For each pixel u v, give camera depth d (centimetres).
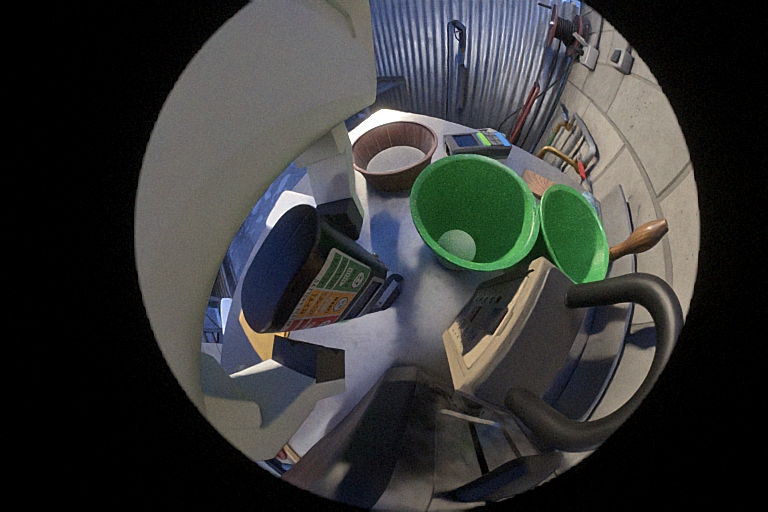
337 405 10.9
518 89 78.4
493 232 14.0
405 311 16.3
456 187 13.2
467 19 41.5
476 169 11.4
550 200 10.3
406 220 20.7
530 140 110.2
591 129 26.4
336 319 6.1
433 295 16.8
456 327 12.6
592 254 8.2
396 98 145.8
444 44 70.2
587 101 25.6
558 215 11.5
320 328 15.7
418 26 58.7
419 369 11.9
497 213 13.0
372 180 20.3
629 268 8.2
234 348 12.2
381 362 13.9
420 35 67.4
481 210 14.6
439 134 27.8
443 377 12.8
